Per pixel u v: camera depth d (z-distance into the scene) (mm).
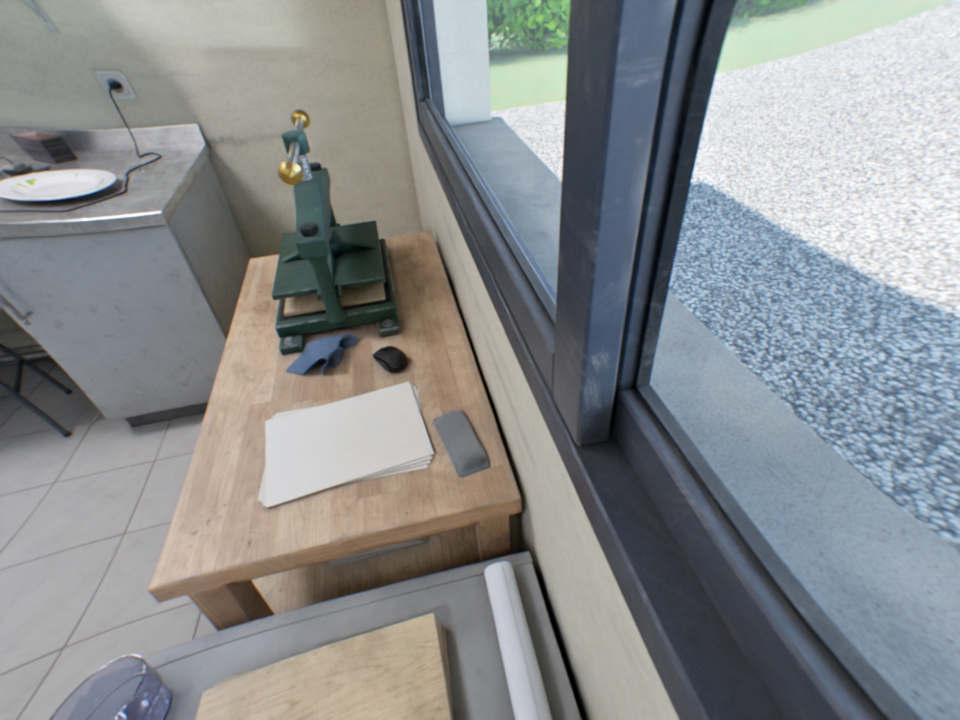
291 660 774
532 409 698
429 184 1608
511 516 1162
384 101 2132
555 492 659
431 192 1592
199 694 794
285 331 1255
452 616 834
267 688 752
